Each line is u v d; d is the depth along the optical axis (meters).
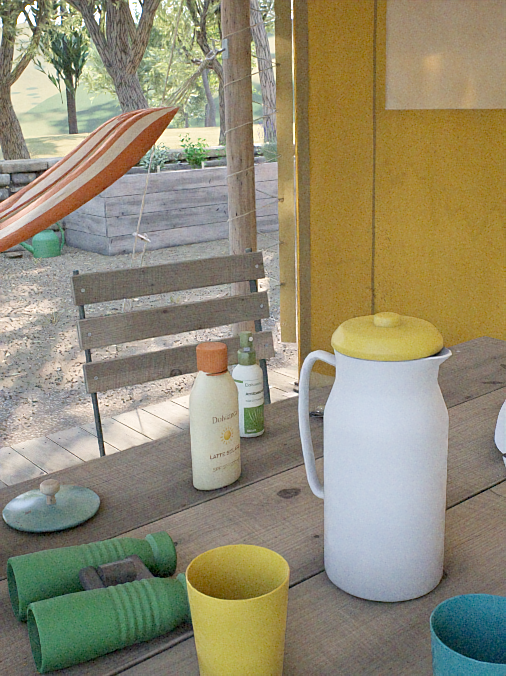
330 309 3.290
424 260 2.879
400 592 0.732
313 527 0.871
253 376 1.082
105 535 0.866
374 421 0.695
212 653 0.595
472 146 2.640
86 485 0.980
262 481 0.978
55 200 2.683
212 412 0.932
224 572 0.646
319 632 0.700
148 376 1.701
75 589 0.721
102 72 42.577
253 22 9.255
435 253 2.836
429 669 0.652
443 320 2.867
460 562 0.799
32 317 4.832
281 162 3.291
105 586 0.700
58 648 0.637
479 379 1.305
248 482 0.978
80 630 0.646
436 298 2.872
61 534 0.871
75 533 0.872
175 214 6.973
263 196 7.532
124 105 10.473
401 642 0.684
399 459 0.697
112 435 3.090
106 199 6.541
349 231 3.127
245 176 3.274
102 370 1.653
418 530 0.720
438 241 2.816
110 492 0.961
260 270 1.821
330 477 0.739
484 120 2.586
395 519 0.712
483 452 1.041
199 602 0.586
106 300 1.653
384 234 2.999
